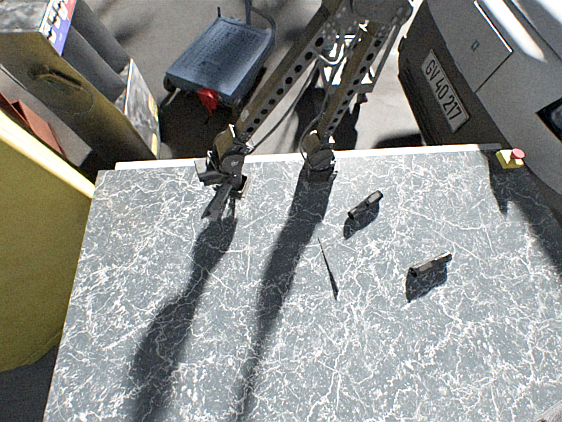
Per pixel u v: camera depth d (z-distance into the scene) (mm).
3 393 1108
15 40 886
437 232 807
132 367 598
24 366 1153
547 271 781
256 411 582
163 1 2368
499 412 618
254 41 1953
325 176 820
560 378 660
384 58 1631
